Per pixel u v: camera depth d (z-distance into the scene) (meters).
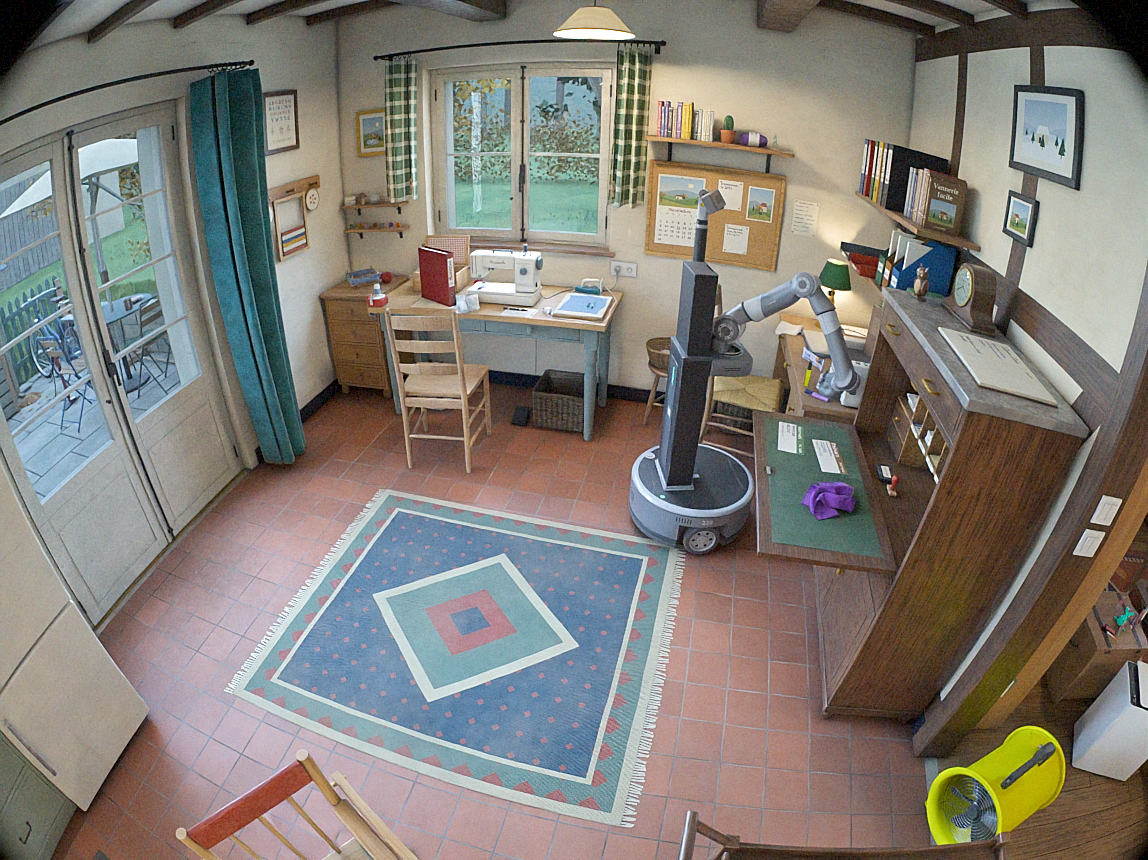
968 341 1.448
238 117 2.131
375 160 3.355
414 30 2.803
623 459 3.346
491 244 3.523
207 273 2.519
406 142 3.158
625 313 3.599
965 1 1.300
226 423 2.980
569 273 3.536
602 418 3.722
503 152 3.288
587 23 1.860
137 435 2.305
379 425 3.612
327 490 3.042
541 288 3.516
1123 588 2.298
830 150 2.726
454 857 1.512
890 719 1.899
